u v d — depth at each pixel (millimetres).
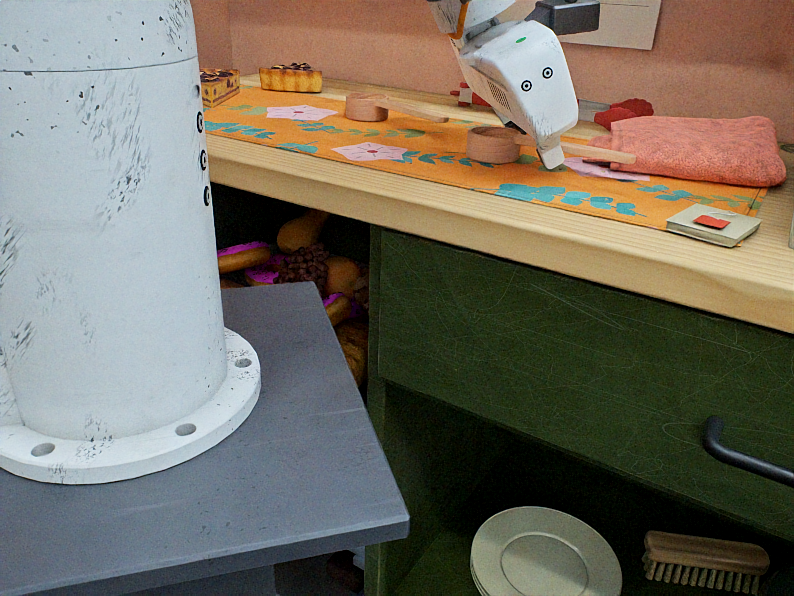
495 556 859
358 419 307
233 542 240
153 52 226
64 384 259
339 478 271
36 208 226
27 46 204
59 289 240
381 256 574
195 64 252
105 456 264
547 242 478
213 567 237
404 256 560
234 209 1072
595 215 501
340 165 605
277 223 1172
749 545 852
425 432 778
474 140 620
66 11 203
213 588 316
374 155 635
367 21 995
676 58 790
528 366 533
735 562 830
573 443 537
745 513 478
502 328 533
